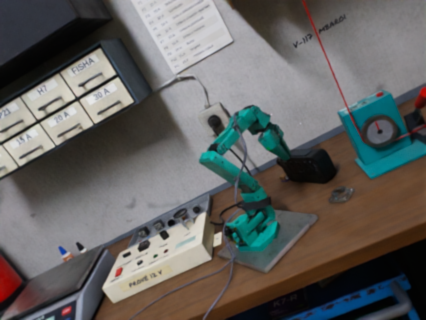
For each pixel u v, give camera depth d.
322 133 1.274
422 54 1.178
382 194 0.845
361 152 0.968
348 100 1.234
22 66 1.099
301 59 1.196
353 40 1.171
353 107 0.956
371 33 1.163
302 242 0.838
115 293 1.019
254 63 1.206
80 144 1.323
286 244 0.840
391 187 0.851
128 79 1.074
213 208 1.252
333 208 0.894
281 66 1.206
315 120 1.260
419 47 1.171
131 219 1.417
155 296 0.954
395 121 0.938
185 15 1.161
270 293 0.775
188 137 1.298
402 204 0.780
